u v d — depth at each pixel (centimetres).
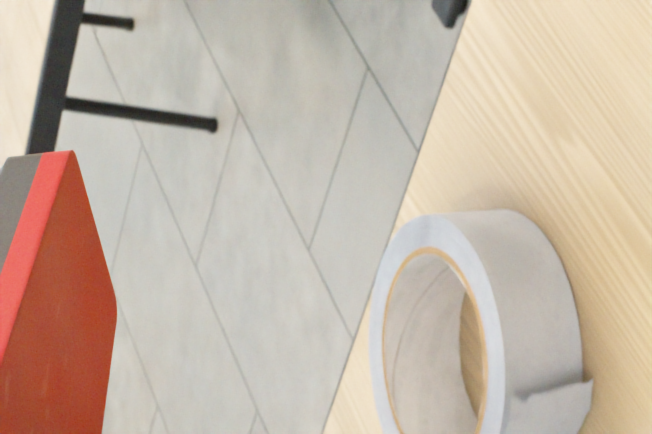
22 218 14.7
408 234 69.6
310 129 234.4
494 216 68.3
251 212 252.9
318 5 230.8
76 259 15.5
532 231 67.6
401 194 212.6
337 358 229.9
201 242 270.4
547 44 67.2
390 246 70.9
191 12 270.3
